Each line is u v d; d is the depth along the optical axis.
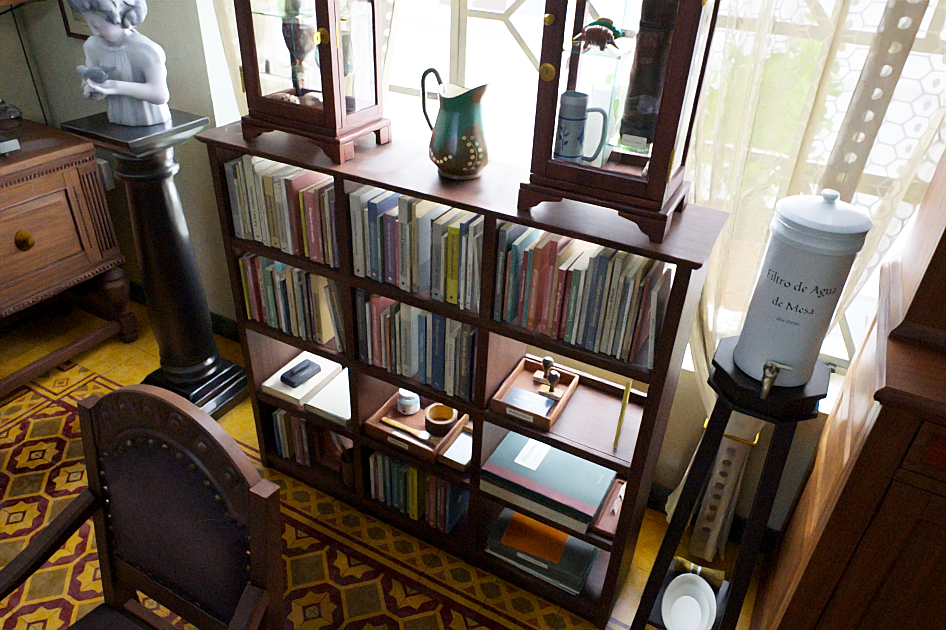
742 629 1.849
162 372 2.439
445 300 1.589
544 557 1.839
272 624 1.125
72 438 2.355
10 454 2.278
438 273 1.550
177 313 2.269
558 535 1.903
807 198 1.132
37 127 2.505
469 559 1.972
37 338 2.841
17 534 2.008
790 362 1.206
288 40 1.552
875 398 1.121
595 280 1.408
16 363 2.694
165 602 1.261
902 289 1.324
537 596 1.908
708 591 1.675
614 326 1.391
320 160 1.555
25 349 2.773
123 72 1.889
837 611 1.383
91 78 1.821
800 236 1.097
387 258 1.613
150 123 1.966
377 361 1.790
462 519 2.039
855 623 1.376
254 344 2.027
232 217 1.801
